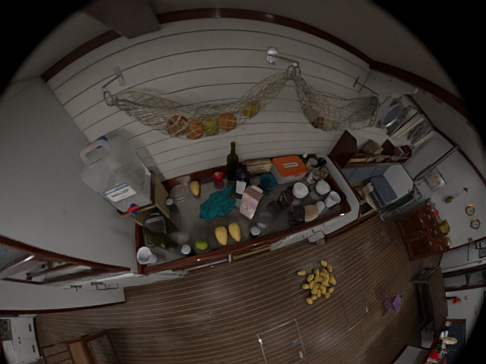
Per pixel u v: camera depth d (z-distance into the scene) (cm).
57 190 25.1
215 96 46.5
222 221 82.0
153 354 112.3
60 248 24.3
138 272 65.6
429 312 84.6
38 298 36.2
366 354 100.1
